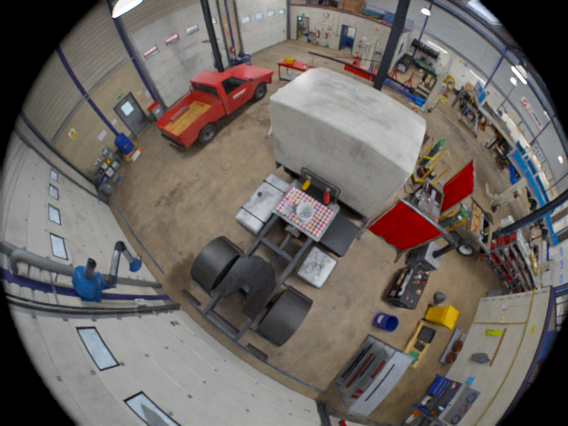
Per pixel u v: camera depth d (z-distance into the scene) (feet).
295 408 8.626
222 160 17.664
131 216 15.996
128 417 1.757
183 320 11.770
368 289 13.911
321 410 9.488
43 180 4.496
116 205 16.491
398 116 7.502
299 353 12.446
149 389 3.871
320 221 12.206
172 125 16.529
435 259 11.410
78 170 12.476
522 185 9.512
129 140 17.498
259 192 12.822
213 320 13.208
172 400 4.213
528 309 4.398
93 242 8.720
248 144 18.216
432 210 12.974
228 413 5.482
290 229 12.591
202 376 7.302
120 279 8.886
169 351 7.349
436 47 19.263
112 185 17.431
